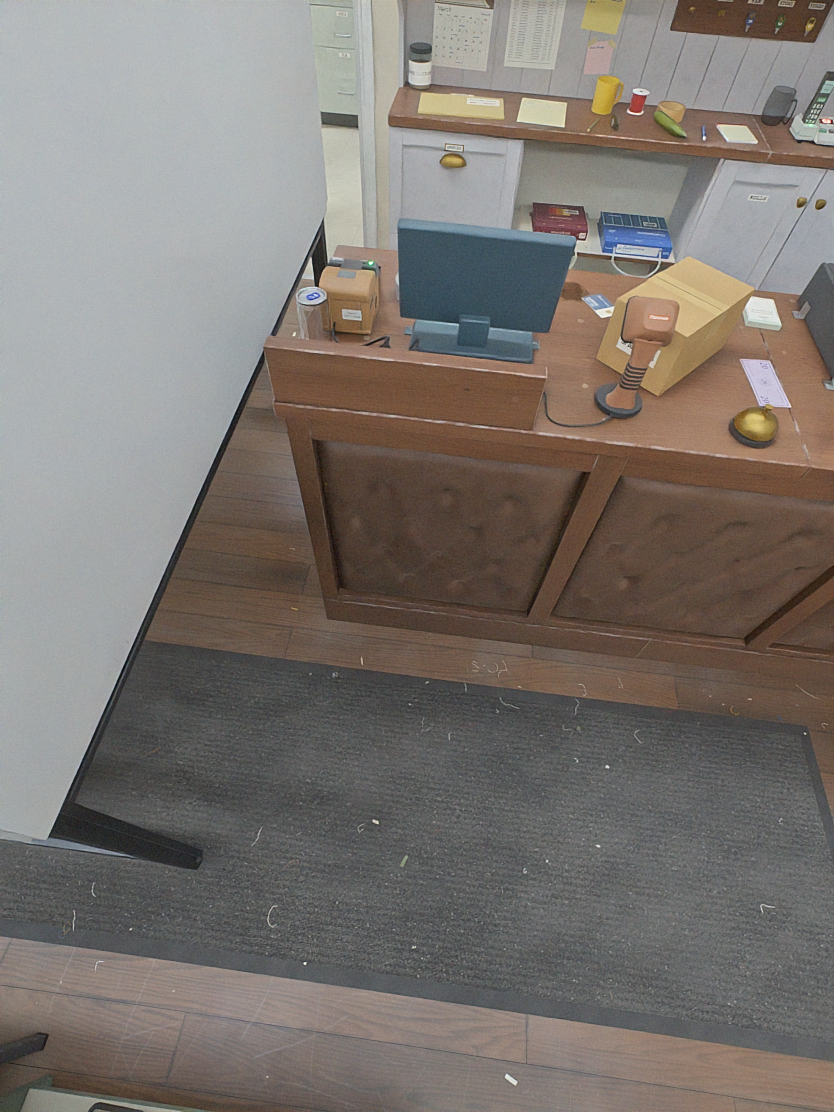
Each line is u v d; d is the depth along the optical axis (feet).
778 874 4.802
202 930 4.411
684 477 3.644
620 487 3.855
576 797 5.091
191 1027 4.096
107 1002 4.156
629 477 3.775
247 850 4.740
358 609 5.729
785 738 5.474
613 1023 4.204
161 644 5.768
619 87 6.809
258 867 4.672
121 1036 4.054
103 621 2.763
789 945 4.519
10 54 1.852
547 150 7.447
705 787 5.183
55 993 4.174
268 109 4.033
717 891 4.711
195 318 3.328
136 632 3.129
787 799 5.152
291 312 9.106
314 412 3.516
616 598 4.989
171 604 6.038
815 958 4.478
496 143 6.528
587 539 4.318
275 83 4.106
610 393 3.537
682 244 7.306
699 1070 4.081
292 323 8.939
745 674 5.857
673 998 4.294
